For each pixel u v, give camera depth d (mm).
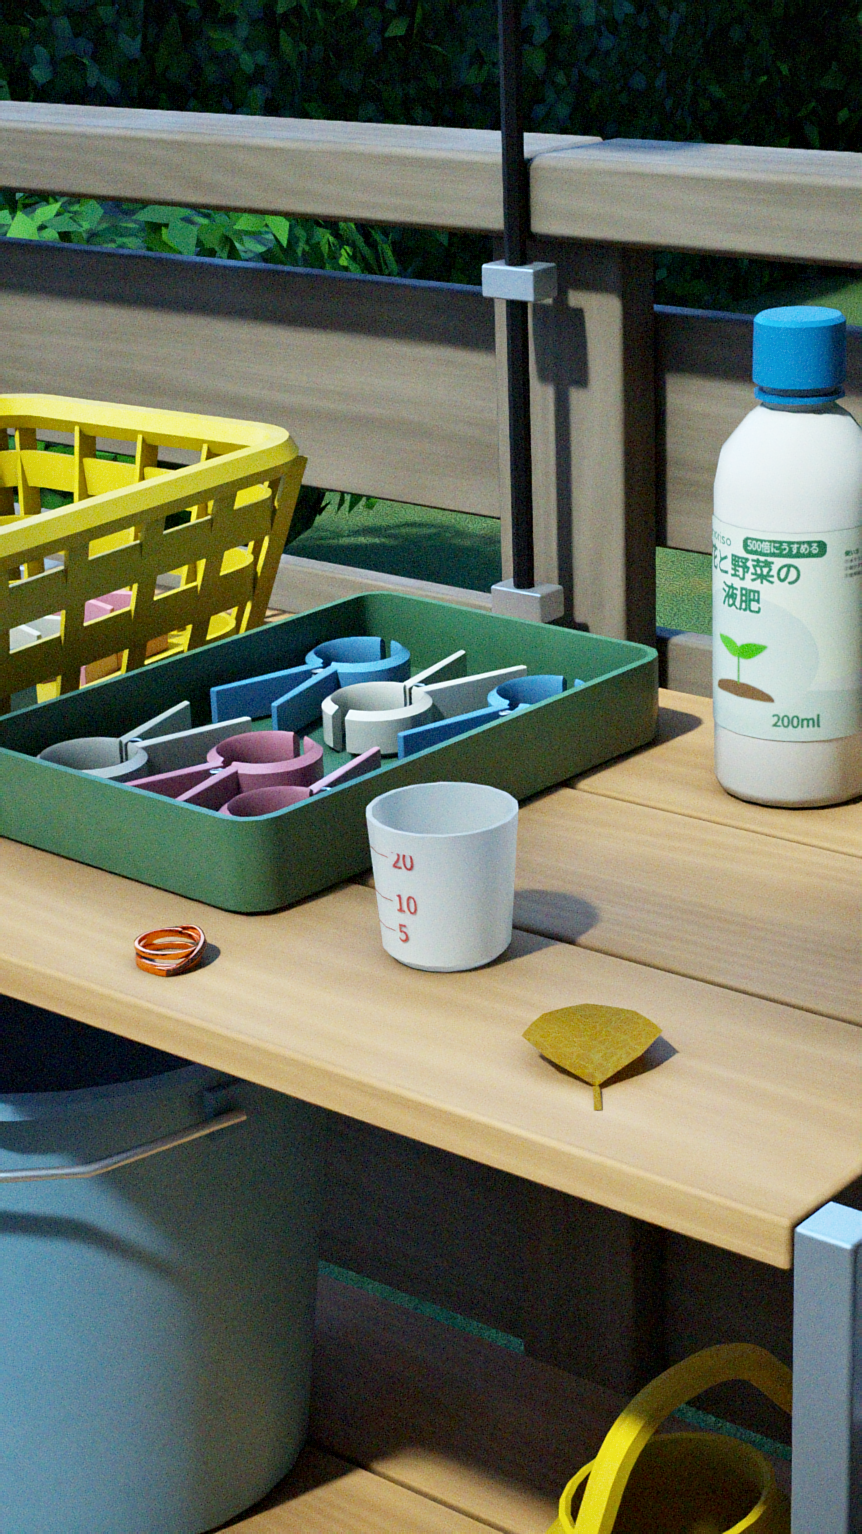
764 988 774
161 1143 966
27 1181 962
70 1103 958
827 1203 661
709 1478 946
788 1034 745
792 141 6767
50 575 968
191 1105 985
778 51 6550
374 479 1186
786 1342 1179
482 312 1121
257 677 997
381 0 5413
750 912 826
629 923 821
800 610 879
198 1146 994
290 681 1002
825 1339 651
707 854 872
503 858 784
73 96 4755
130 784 894
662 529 1095
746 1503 953
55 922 838
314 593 1230
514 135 1020
